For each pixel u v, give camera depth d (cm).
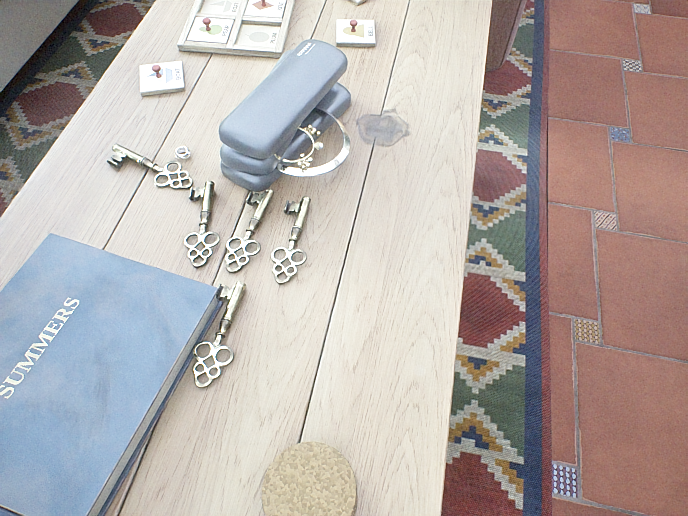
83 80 156.8
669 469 100.2
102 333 59.9
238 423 58.4
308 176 78.5
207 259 70.1
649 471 99.9
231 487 54.8
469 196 76.9
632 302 119.7
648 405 106.8
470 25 99.9
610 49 170.4
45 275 64.0
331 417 58.9
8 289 62.8
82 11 175.4
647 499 97.2
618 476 99.3
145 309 61.7
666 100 157.4
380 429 58.3
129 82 89.2
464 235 73.1
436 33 98.4
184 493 54.5
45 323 60.5
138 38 95.8
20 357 58.2
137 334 59.9
